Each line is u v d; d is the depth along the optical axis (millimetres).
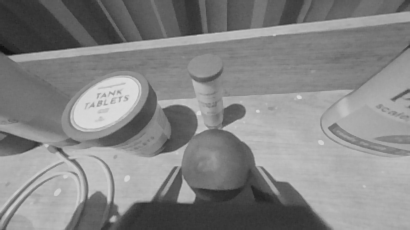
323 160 160
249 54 160
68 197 172
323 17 251
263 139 183
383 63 167
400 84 101
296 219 57
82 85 214
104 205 162
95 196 169
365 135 137
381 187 140
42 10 254
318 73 183
